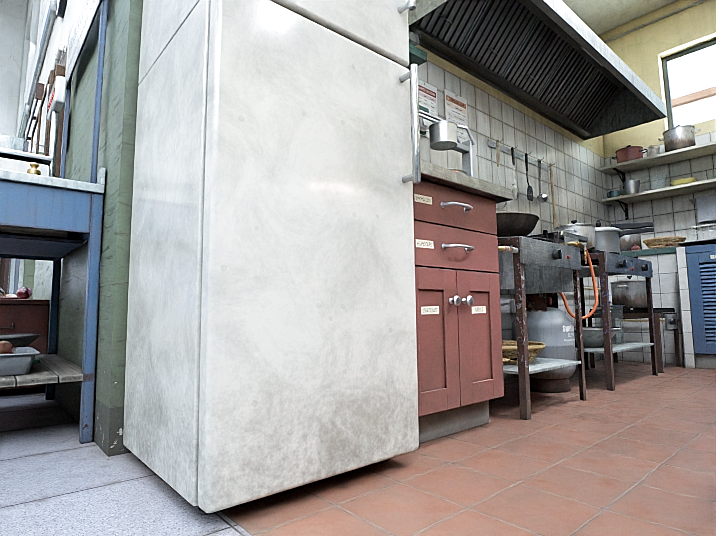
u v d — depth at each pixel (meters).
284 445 0.940
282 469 0.931
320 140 1.075
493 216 1.683
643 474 1.101
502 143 2.898
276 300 0.958
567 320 2.270
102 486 1.065
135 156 1.364
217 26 0.927
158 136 1.191
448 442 1.412
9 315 2.271
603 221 3.918
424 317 1.389
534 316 2.291
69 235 1.947
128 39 1.428
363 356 1.104
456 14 2.423
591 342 2.477
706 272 3.004
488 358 1.595
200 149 0.948
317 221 1.048
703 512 0.883
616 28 4.045
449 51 2.529
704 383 2.407
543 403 1.980
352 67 1.166
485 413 1.643
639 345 2.597
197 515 0.911
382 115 1.224
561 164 3.454
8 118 8.038
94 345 1.467
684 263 3.097
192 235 0.952
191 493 0.878
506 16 2.588
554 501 0.958
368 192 1.164
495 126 2.860
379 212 1.184
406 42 1.320
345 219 1.105
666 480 1.057
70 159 2.255
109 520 0.886
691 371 2.876
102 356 1.415
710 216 3.372
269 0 1.015
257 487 0.891
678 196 3.608
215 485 0.837
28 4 8.219
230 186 0.911
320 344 1.023
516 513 0.905
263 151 0.969
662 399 2.010
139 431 1.166
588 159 3.820
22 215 1.371
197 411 0.891
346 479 1.108
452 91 2.582
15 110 8.118
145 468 1.193
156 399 1.073
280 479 0.926
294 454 0.953
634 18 3.915
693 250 3.062
